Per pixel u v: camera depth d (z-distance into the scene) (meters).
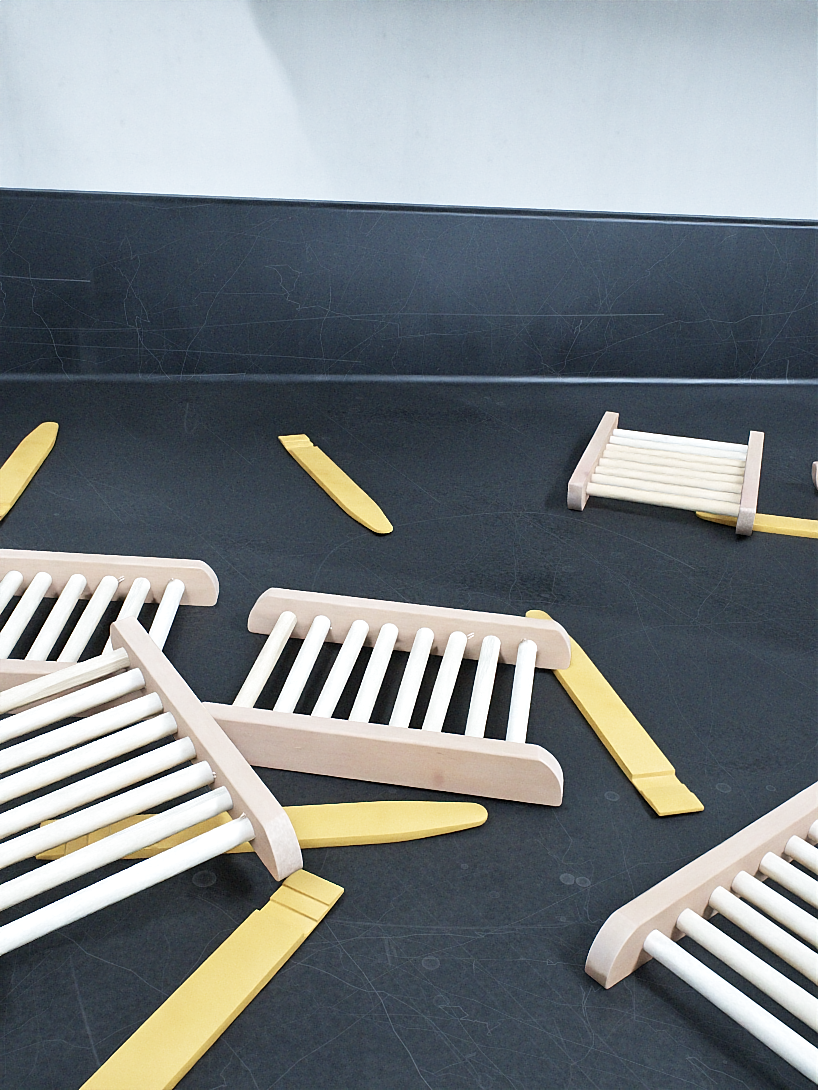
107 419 0.629
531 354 0.736
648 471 0.586
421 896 0.309
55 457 0.574
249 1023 0.267
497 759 0.341
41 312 0.663
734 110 0.749
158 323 0.679
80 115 0.671
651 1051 0.268
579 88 0.723
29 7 0.642
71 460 0.571
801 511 0.578
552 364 0.742
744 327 0.759
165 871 0.286
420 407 0.685
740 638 0.453
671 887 0.295
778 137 0.763
